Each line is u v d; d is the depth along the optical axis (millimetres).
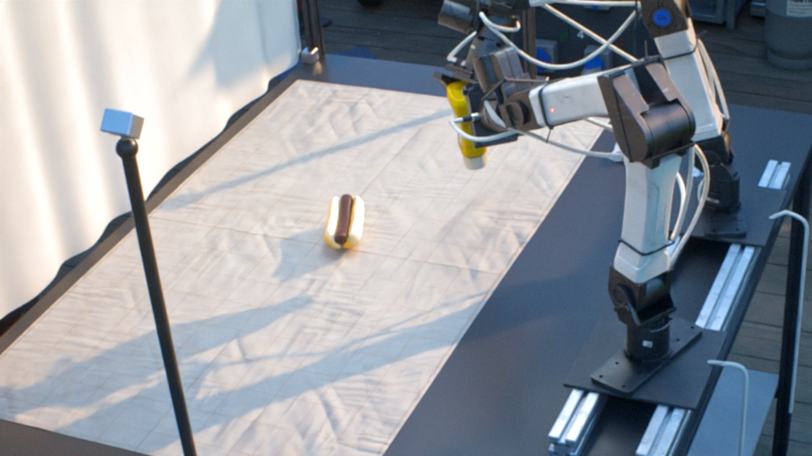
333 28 5523
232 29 2880
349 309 2347
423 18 5579
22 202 2332
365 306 2353
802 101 4894
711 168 2399
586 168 2715
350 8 5684
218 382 2194
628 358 2120
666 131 1890
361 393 2162
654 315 2091
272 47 3062
